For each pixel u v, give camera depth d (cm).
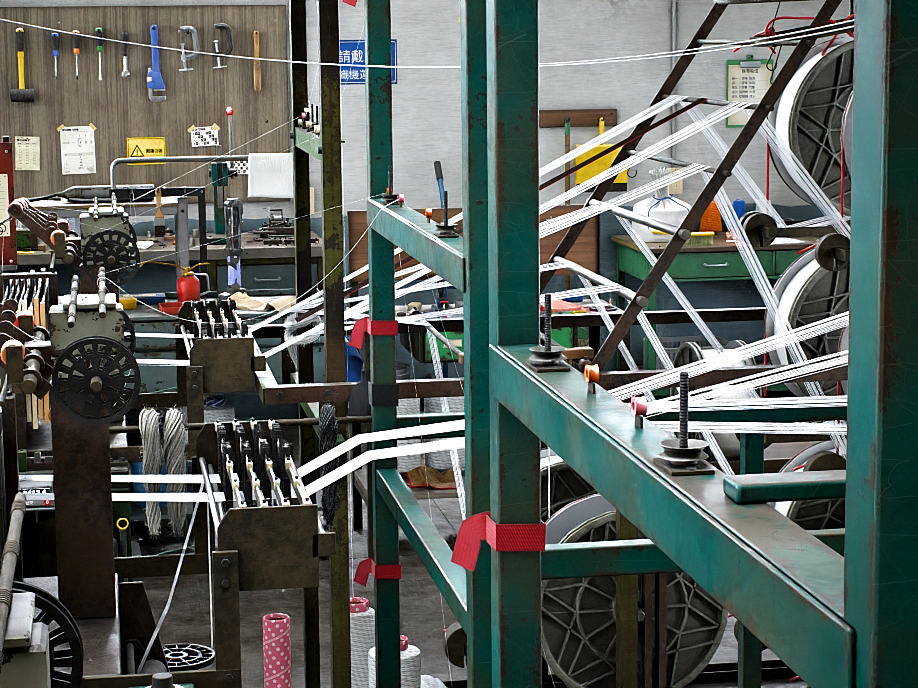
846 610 95.9
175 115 905.9
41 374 294.4
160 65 901.5
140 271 916.5
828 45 520.4
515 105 177.5
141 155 905.9
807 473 121.7
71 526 305.9
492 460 184.5
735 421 358.4
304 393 428.7
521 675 185.4
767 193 529.0
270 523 282.0
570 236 525.5
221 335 485.8
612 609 461.2
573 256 722.2
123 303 673.2
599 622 462.1
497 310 180.0
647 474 129.4
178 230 699.3
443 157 932.8
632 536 446.6
